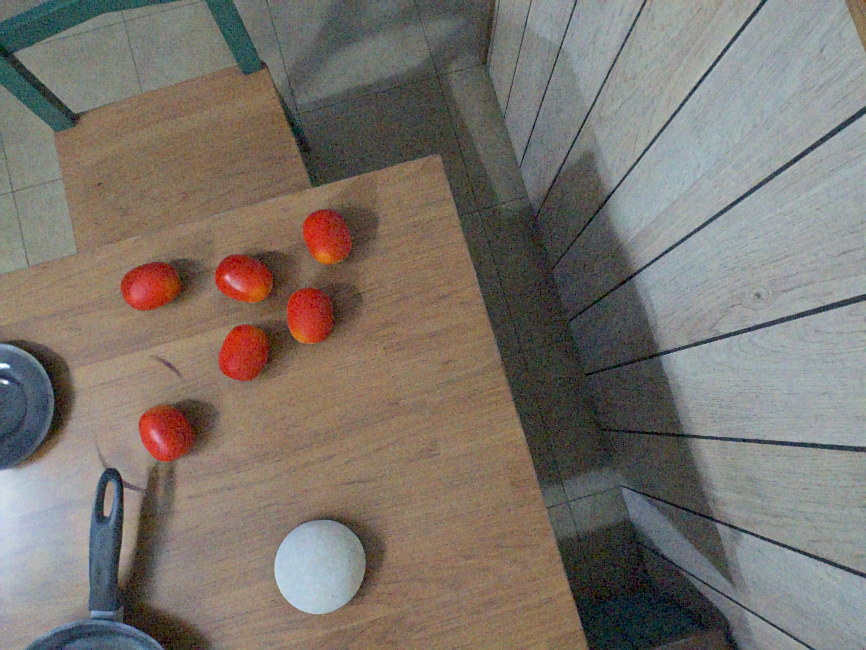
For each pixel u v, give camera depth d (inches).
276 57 63.15
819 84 19.96
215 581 29.05
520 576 29.07
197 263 30.86
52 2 35.62
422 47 63.27
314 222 29.15
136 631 27.29
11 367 29.55
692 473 39.68
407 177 31.38
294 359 30.29
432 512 29.42
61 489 29.56
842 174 20.09
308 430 29.88
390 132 62.19
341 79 62.86
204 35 63.44
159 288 28.91
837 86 19.26
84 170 43.04
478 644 28.71
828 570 27.42
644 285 38.77
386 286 30.71
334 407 30.01
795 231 23.17
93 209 42.71
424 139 62.10
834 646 28.71
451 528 29.33
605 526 57.63
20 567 29.13
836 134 19.95
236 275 28.78
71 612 28.89
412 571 29.10
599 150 39.80
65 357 30.30
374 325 30.48
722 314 30.24
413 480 29.60
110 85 62.80
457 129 62.23
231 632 28.78
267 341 29.28
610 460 58.34
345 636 28.76
